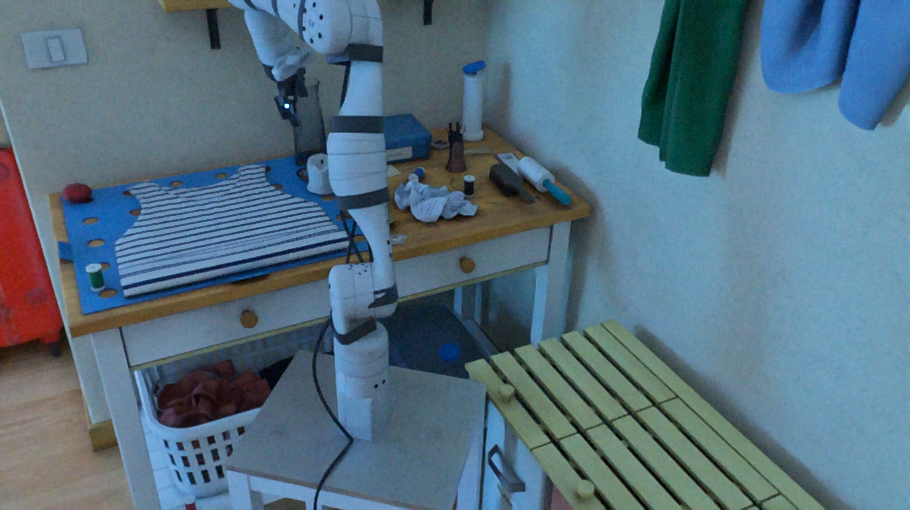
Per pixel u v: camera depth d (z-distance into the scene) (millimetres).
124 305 1485
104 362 1530
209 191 1863
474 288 2477
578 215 1858
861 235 1251
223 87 1924
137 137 1892
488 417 1722
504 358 1682
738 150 1442
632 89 1671
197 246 1652
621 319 1890
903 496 1289
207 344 1620
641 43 1615
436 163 2034
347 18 1182
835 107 1243
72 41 1725
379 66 1236
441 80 2180
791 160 1340
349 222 1761
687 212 1600
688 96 1423
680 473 1425
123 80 1816
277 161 2011
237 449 1395
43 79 1744
